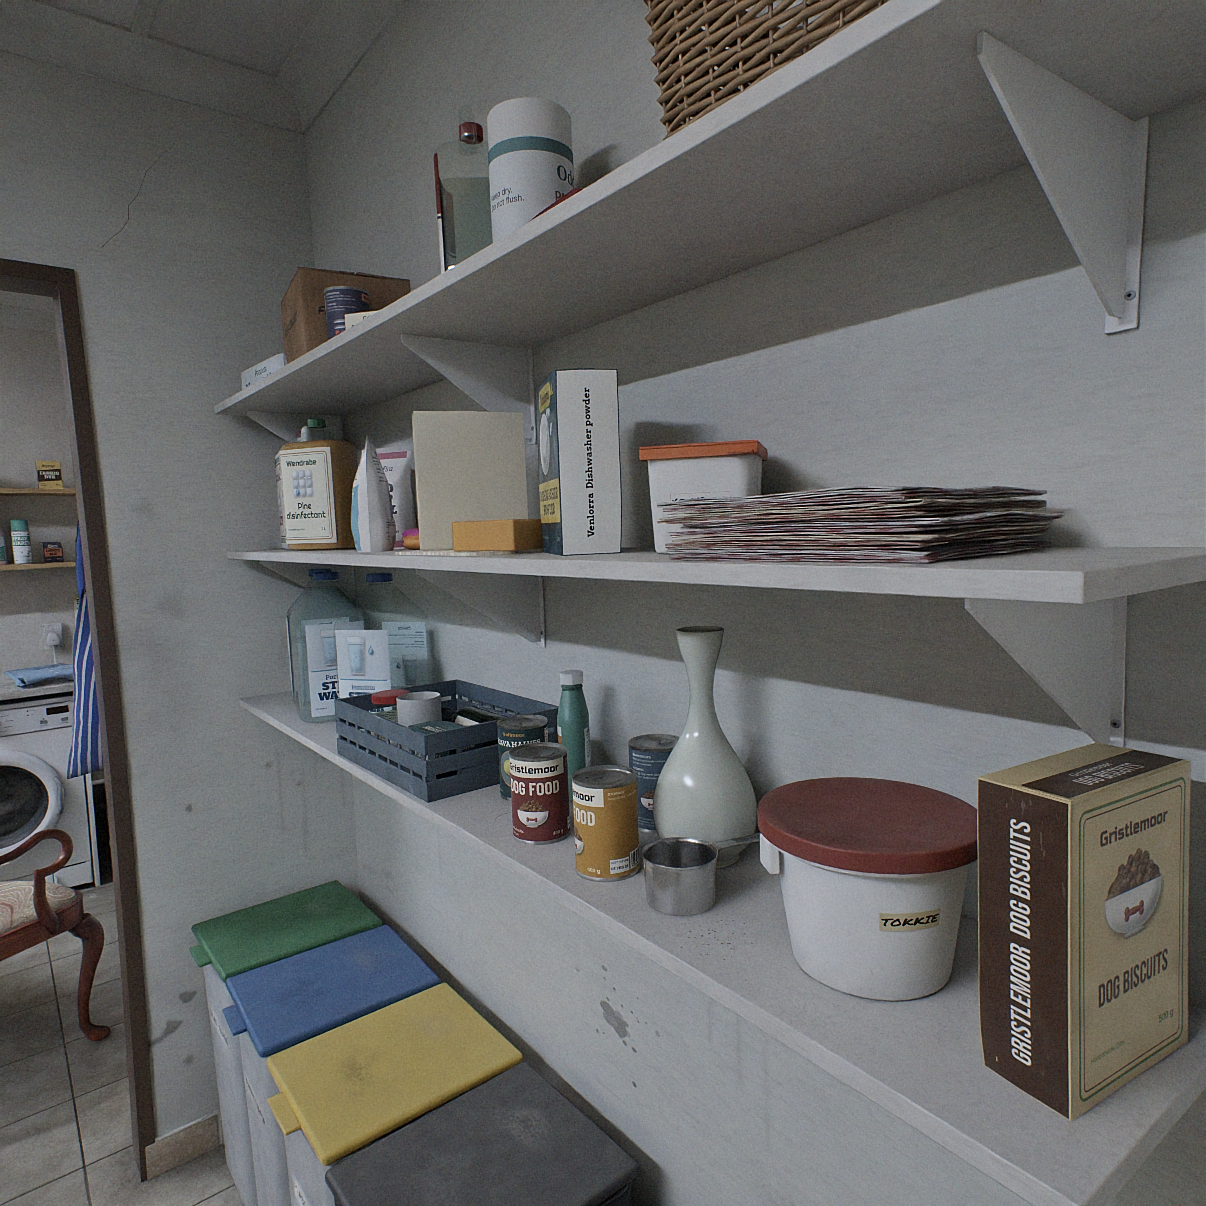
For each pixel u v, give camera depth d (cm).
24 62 171.6
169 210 187.8
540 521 108.0
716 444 82.7
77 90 176.9
